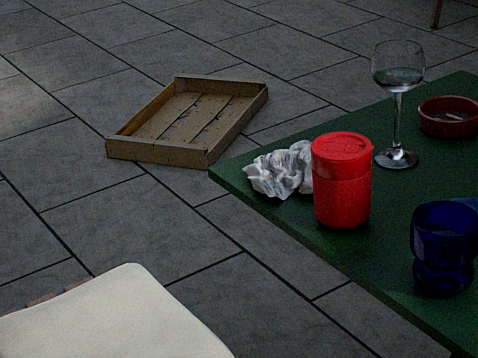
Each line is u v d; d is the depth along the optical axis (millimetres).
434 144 1399
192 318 1315
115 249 2475
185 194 2725
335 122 1501
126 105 3381
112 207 2687
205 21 4215
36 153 3069
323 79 3454
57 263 2438
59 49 4024
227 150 2969
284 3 4364
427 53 3609
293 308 2168
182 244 2471
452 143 1397
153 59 3807
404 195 1265
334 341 2045
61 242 2534
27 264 2444
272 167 1335
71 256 2464
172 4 4504
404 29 3886
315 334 2073
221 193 2712
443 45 3674
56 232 2584
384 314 2118
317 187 1171
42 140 3162
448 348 987
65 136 3177
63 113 3363
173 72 3652
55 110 3396
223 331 2110
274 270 2321
